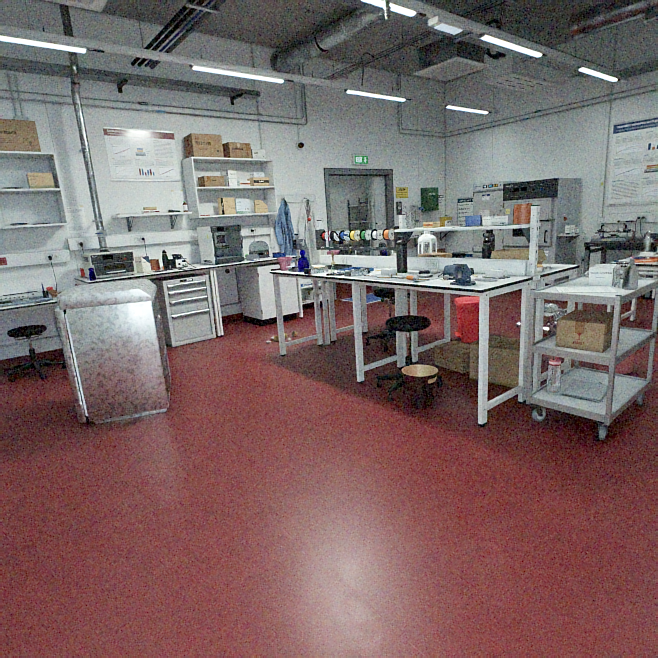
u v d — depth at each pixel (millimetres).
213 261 5690
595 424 2831
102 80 5092
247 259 6085
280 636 1528
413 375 3356
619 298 2362
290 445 2831
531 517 2026
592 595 1603
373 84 7668
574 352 2595
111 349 3253
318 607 1632
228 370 4393
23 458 2902
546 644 1436
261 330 5955
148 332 3306
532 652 1414
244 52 6179
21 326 4969
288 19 5565
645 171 6530
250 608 1648
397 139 8199
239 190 6397
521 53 5568
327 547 1928
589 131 6990
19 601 1753
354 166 7666
